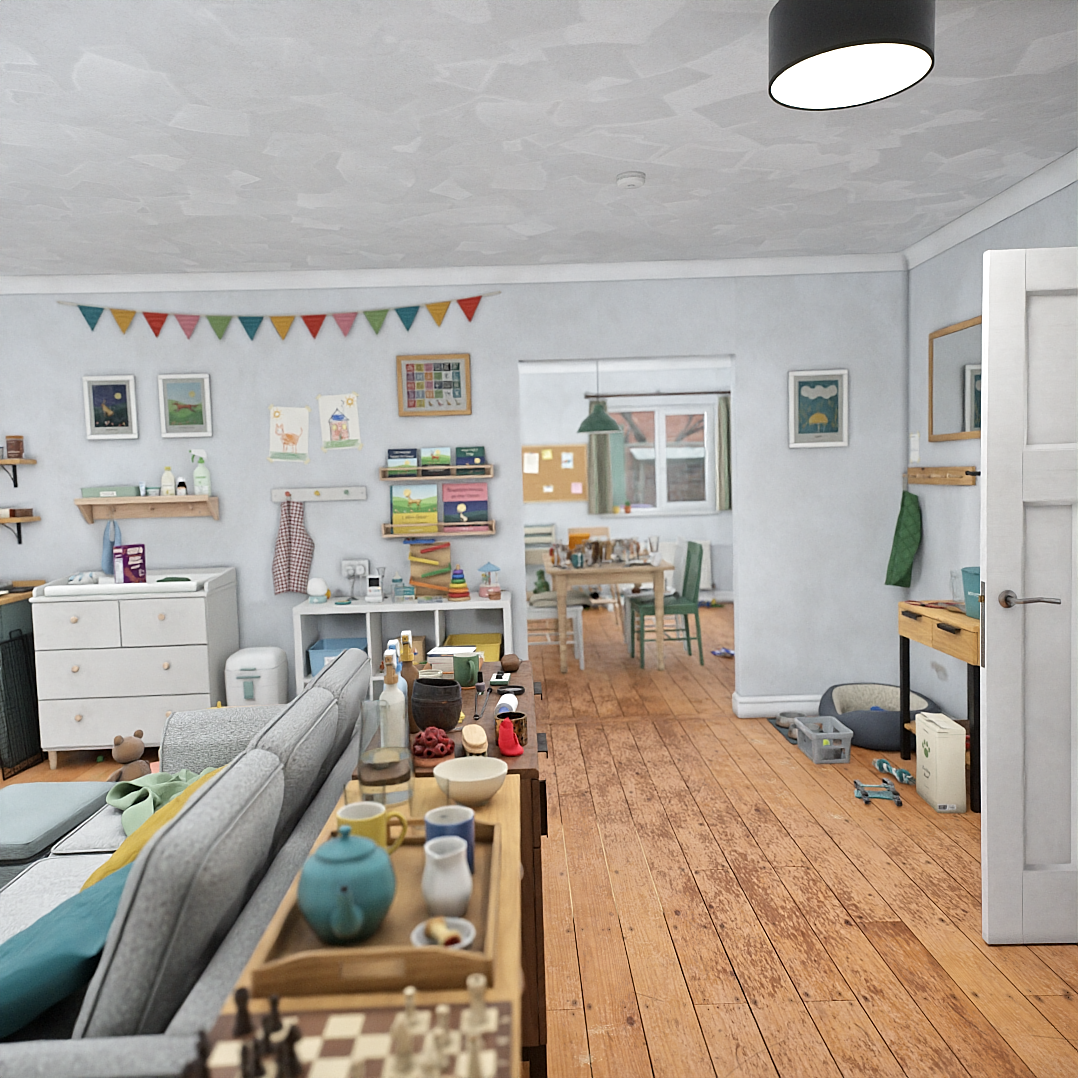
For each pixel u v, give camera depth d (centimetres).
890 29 207.0
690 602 666.1
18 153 314.7
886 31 207.0
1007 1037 229.7
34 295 499.8
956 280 452.0
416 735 212.7
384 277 500.0
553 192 370.7
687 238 451.0
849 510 514.6
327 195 366.3
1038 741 268.7
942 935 278.4
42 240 423.9
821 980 255.7
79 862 244.2
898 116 304.1
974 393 433.8
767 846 345.2
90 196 361.6
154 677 463.5
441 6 223.5
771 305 505.9
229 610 498.1
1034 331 260.3
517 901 142.4
